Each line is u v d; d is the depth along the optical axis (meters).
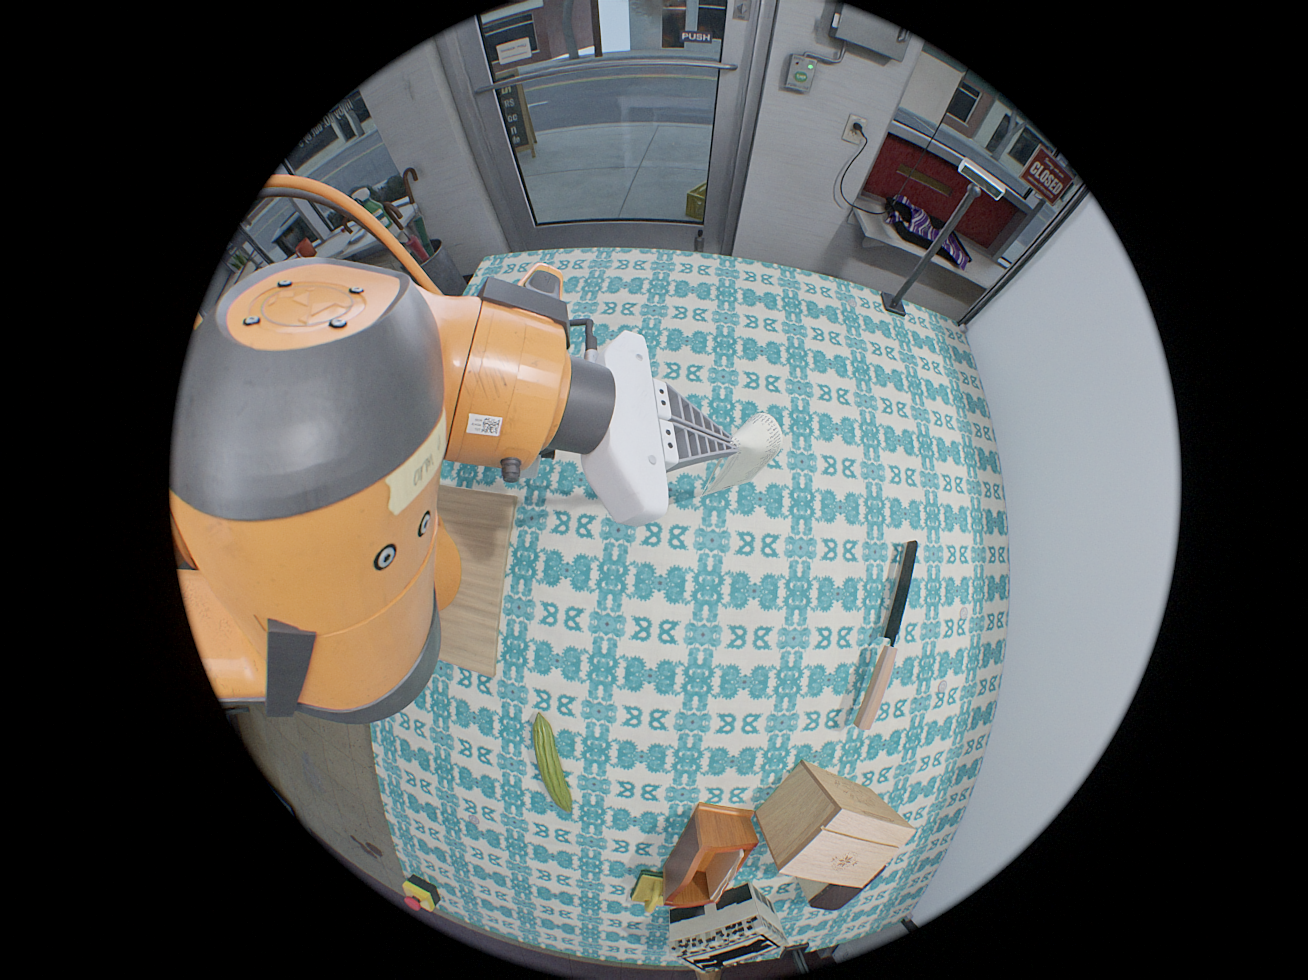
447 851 0.303
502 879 0.297
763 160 0.866
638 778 0.395
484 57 0.423
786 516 0.510
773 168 0.892
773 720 0.425
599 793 0.383
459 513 0.484
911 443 0.552
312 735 0.818
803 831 0.270
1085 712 0.187
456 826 0.331
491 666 0.423
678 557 0.490
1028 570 0.433
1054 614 0.339
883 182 0.900
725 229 1.286
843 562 0.492
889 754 0.399
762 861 0.341
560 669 0.440
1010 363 0.502
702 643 0.458
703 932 0.220
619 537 0.495
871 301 0.648
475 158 0.846
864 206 0.954
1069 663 0.267
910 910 0.232
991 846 0.201
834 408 0.563
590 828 0.360
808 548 0.497
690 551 0.493
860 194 0.958
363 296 0.055
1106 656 0.190
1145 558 0.158
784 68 0.487
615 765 0.400
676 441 0.248
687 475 0.523
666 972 0.506
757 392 0.565
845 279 1.369
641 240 1.448
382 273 0.074
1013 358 0.490
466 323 0.119
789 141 0.765
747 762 0.405
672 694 0.436
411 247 0.891
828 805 0.280
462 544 0.471
